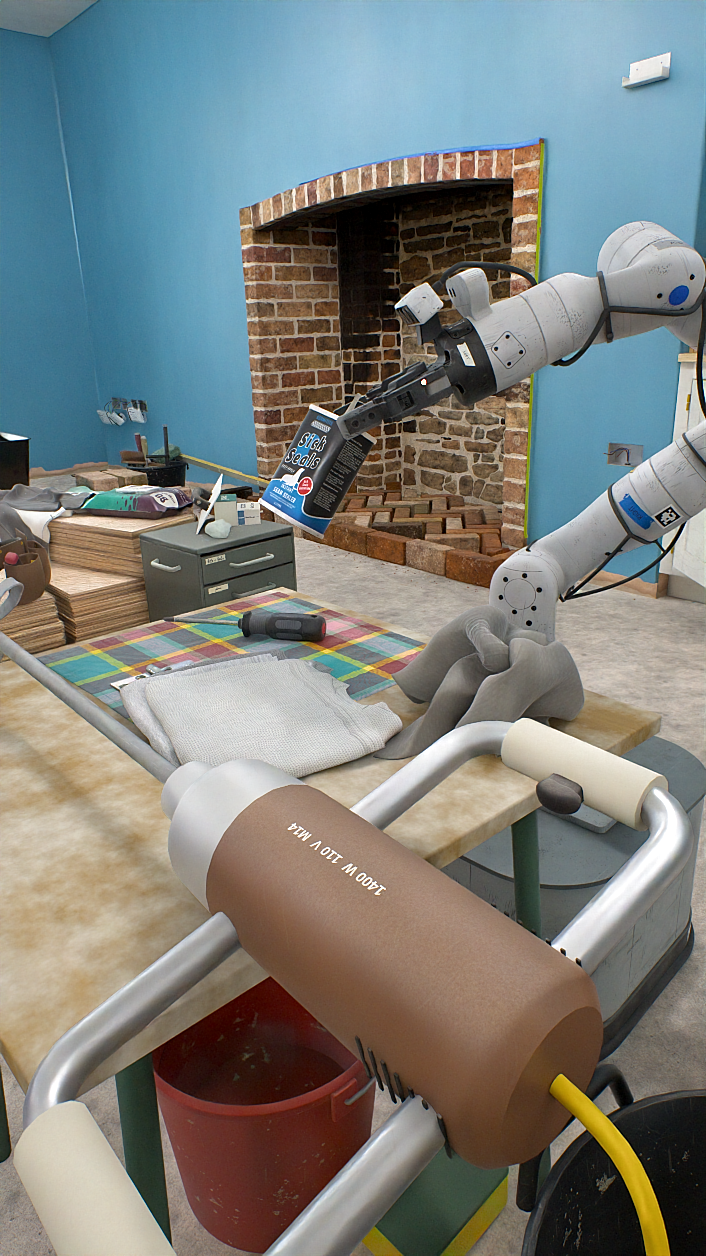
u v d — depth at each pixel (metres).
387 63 3.243
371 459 4.706
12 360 5.552
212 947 0.432
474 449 4.386
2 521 2.896
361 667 0.874
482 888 1.047
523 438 3.150
